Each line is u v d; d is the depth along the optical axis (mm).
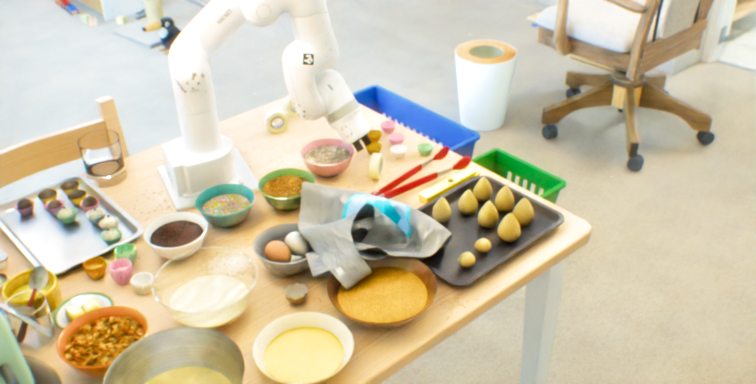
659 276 2591
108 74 3983
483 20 4503
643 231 2798
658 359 2282
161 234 1505
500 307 2479
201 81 1564
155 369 1209
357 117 1689
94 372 1198
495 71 3235
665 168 3146
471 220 1586
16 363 877
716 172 3114
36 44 4326
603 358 2289
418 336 1315
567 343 2342
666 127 3424
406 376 2244
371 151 1797
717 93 3686
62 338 1245
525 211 1539
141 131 3479
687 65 3909
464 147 2834
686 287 2543
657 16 2911
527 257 1486
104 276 1461
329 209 1517
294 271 1418
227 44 4278
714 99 3636
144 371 1198
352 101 1677
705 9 3131
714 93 3686
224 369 1208
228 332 1331
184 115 1603
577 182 3072
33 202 1632
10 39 4393
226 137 1717
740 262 2644
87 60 4133
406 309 1331
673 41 3041
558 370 2253
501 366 2270
